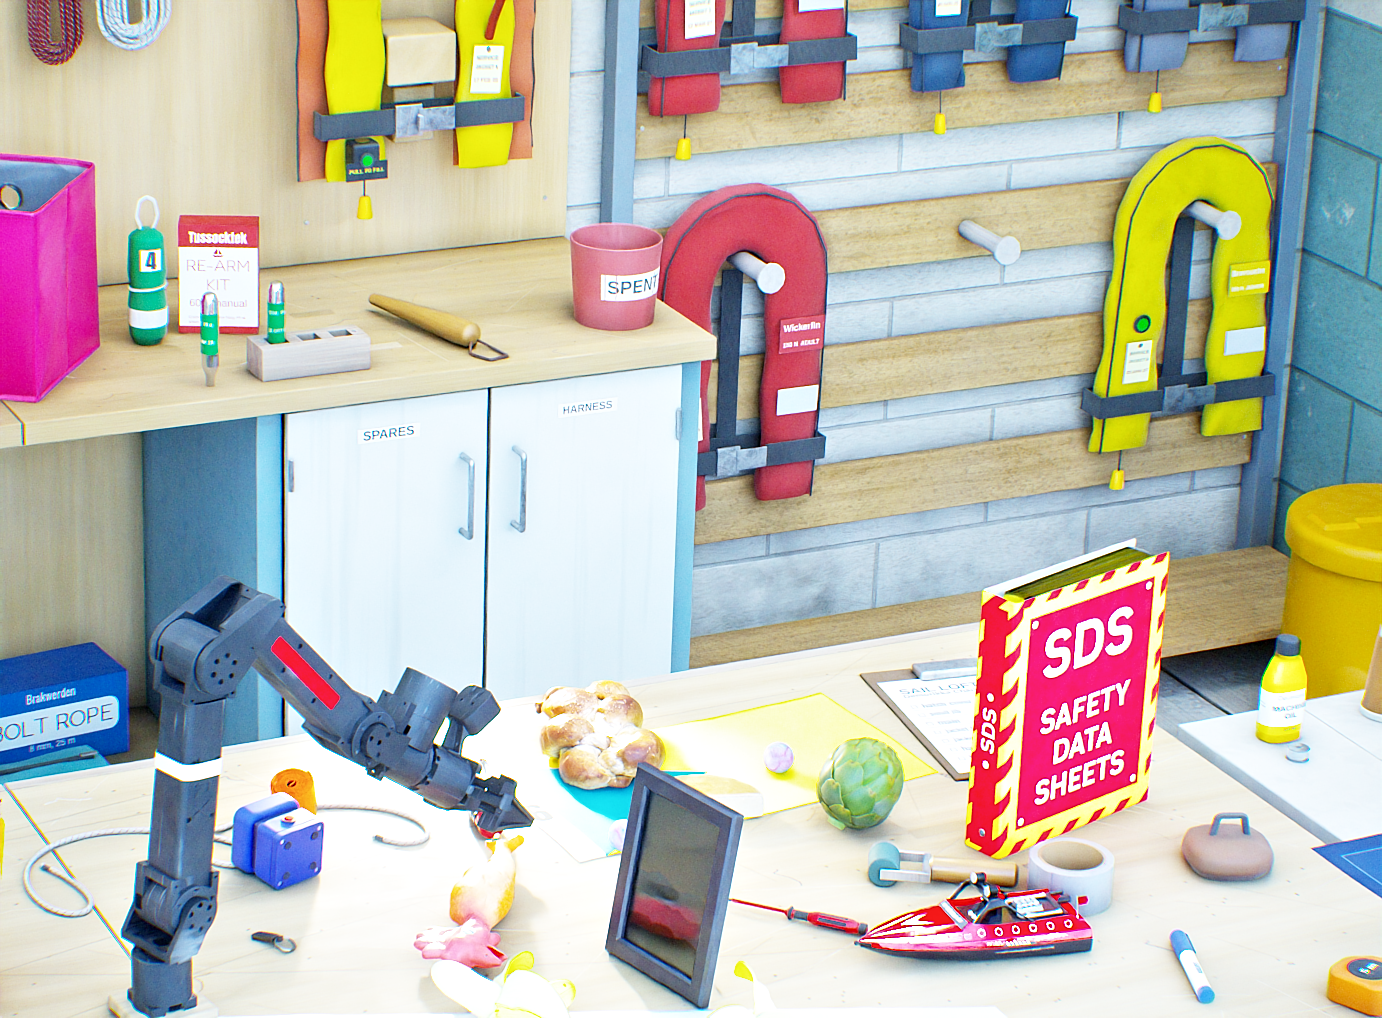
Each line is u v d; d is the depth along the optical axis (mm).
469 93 5893
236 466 5565
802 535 6635
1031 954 3994
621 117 6129
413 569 5638
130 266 5551
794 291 6349
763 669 4698
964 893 4139
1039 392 6763
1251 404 6880
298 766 4381
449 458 5601
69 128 5736
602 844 4216
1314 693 6426
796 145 6356
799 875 4165
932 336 6580
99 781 4324
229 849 4173
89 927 3988
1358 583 6313
